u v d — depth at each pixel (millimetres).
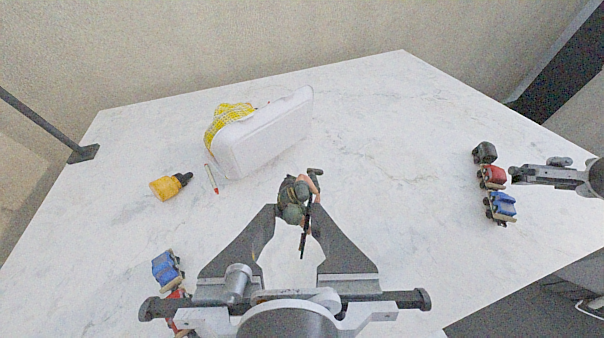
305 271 348
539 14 1231
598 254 683
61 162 872
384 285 329
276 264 358
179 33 700
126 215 438
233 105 482
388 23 937
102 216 439
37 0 549
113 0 595
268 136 377
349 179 471
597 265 712
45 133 775
